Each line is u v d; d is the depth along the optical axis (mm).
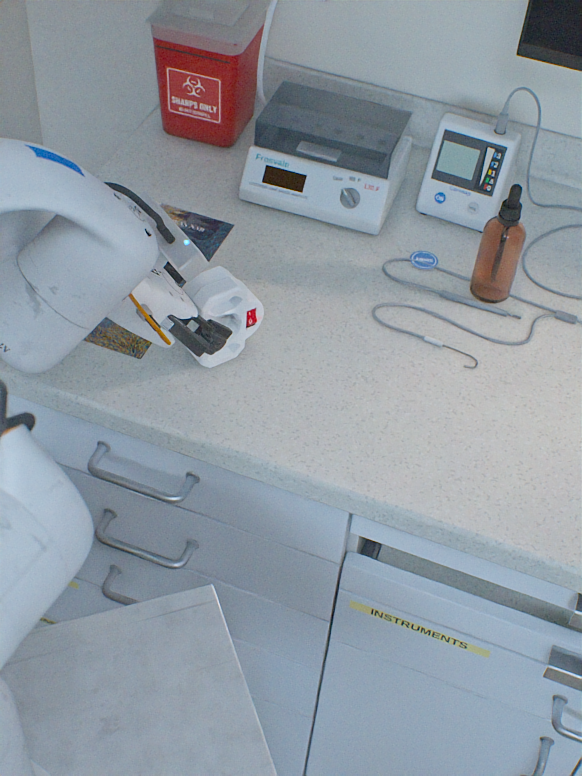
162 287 898
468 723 1180
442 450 982
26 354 736
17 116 1506
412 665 1139
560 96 1230
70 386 1007
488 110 1276
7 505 518
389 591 1063
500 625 1033
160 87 1259
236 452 965
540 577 921
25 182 653
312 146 1169
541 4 1102
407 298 1128
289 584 1123
